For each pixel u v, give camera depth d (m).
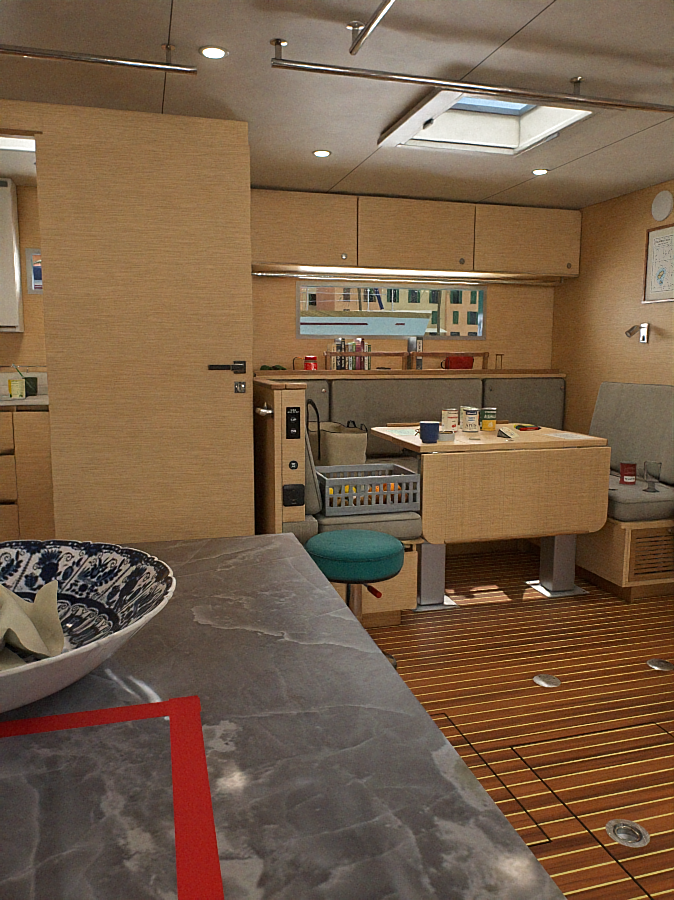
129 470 2.630
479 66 2.129
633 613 3.006
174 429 2.635
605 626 2.863
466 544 3.875
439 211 3.979
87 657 0.516
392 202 3.896
